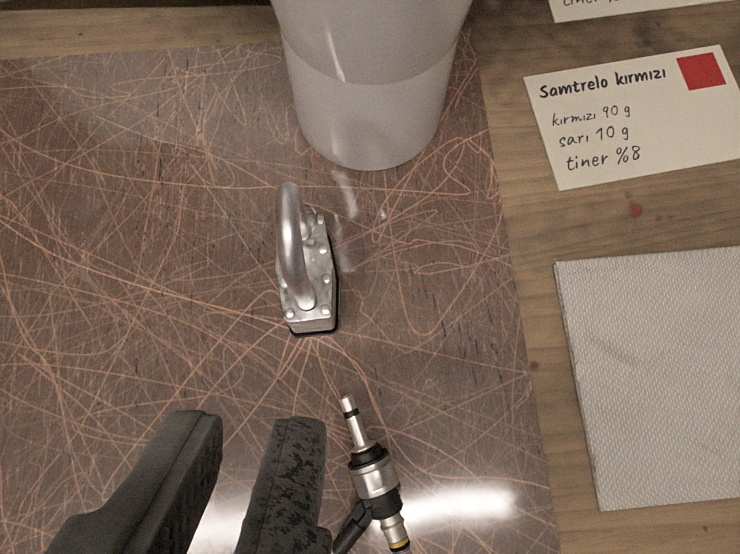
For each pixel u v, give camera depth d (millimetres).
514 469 257
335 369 268
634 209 294
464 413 263
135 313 274
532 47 322
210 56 316
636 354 269
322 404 263
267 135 303
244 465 255
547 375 270
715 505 254
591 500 254
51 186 292
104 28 321
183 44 319
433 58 219
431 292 279
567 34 325
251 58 316
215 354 269
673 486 252
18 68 312
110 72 312
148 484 88
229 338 271
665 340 271
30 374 265
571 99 311
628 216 294
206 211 290
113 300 276
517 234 290
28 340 270
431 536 248
